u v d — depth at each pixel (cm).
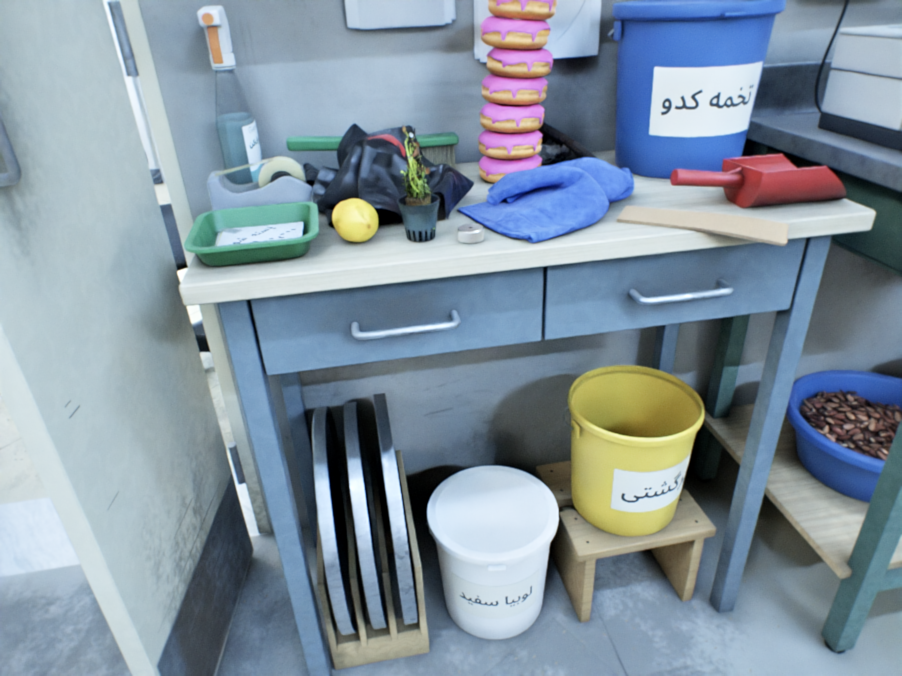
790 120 115.2
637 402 126.1
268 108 104.8
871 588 107.6
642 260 83.8
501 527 114.7
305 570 99.5
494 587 113.2
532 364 138.8
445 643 121.7
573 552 122.4
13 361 66.9
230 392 129.0
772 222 80.1
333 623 111.7
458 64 106.8
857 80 99.1
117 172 90.6
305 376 130.1
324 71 103.7
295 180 91.2
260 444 86.6
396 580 135.1
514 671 116.2
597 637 121.5
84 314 80.2
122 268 90.5
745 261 86.8
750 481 108.2
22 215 69.2
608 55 110.5
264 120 105.6
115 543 84.5
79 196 80.5
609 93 113.7
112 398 85.8
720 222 80.3
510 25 88.9
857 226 83.5
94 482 80.3
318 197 89.9
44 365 71.6
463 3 102.6
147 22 96.1
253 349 79.7
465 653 119.7
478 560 108.5
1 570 142.0
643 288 85.9
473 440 146.0
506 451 149.4
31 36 72.5
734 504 113.8
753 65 91.6
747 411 148.7
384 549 110.3
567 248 77.4
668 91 93.0
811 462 127.0
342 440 139.4
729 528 116.4
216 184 89.1
